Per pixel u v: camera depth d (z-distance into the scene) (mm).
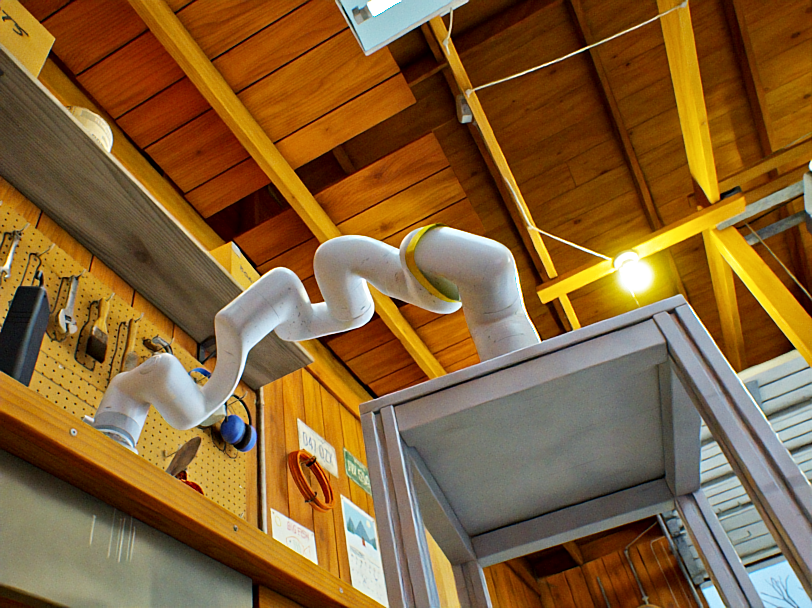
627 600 5126
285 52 2312
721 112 3939
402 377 3661
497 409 735
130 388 1081
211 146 2512
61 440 679
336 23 2271
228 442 2041
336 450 2937
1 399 633
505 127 3957
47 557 664
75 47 2186
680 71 2498
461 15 3588
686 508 949
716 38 3741
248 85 2372
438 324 3410
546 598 5403
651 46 3755
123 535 770
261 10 2202
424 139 2643
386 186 2769
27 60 1589
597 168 4088
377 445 730
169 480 807
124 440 1040
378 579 2747
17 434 653
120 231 1895
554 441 873
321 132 2547
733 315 3463
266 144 2461
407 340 3179
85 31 2157
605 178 4119
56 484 714
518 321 1004
